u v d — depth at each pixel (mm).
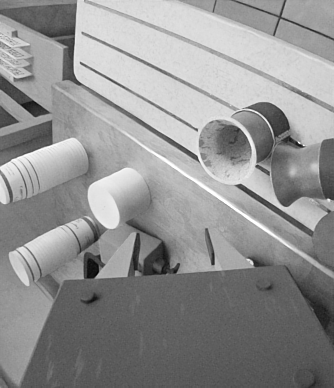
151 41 627
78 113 775
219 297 119
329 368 85
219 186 610
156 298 121
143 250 718
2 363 817
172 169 641
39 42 946
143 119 729
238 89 550
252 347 96
